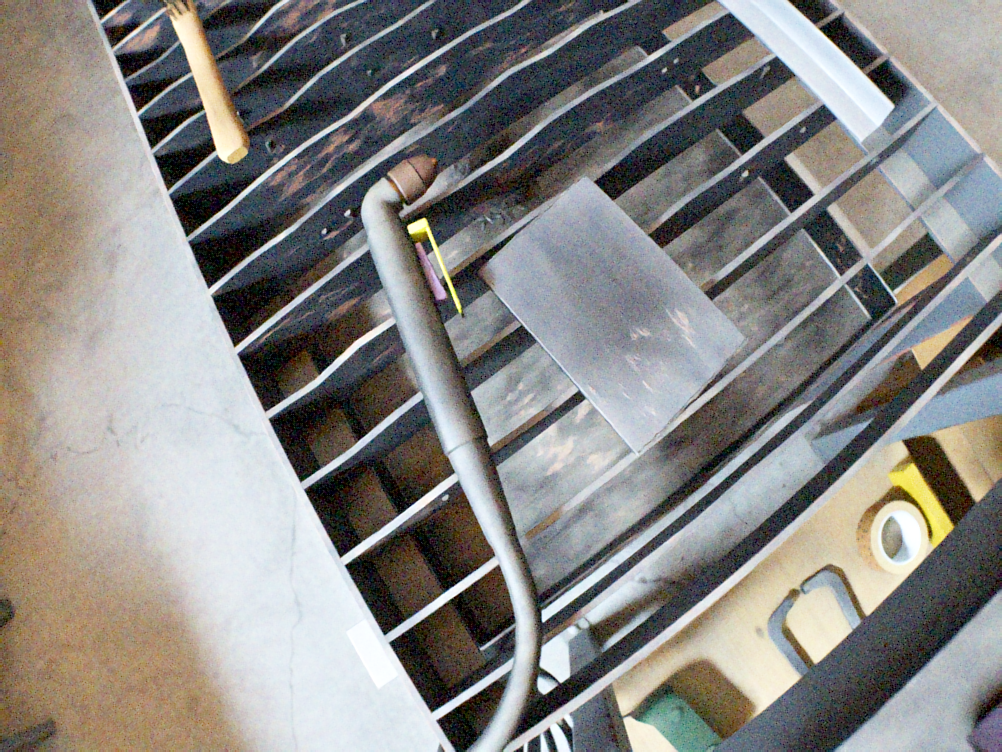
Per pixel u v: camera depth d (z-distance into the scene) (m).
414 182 0.372
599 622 1.068
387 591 0.395
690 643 0.841
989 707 0.203
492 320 0.619
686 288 0.354
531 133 0.399
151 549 1.196
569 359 0.353
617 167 0.395
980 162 0.364
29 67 1.605
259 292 0.437
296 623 1.128
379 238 0.360
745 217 0.613
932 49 1.245
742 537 1.070
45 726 1.107
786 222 0.362
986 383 0.565
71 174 1.467
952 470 0.870
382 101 0.427
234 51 0.464
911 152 0.419
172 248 1.354
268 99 0.475
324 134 0.418
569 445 0.583
